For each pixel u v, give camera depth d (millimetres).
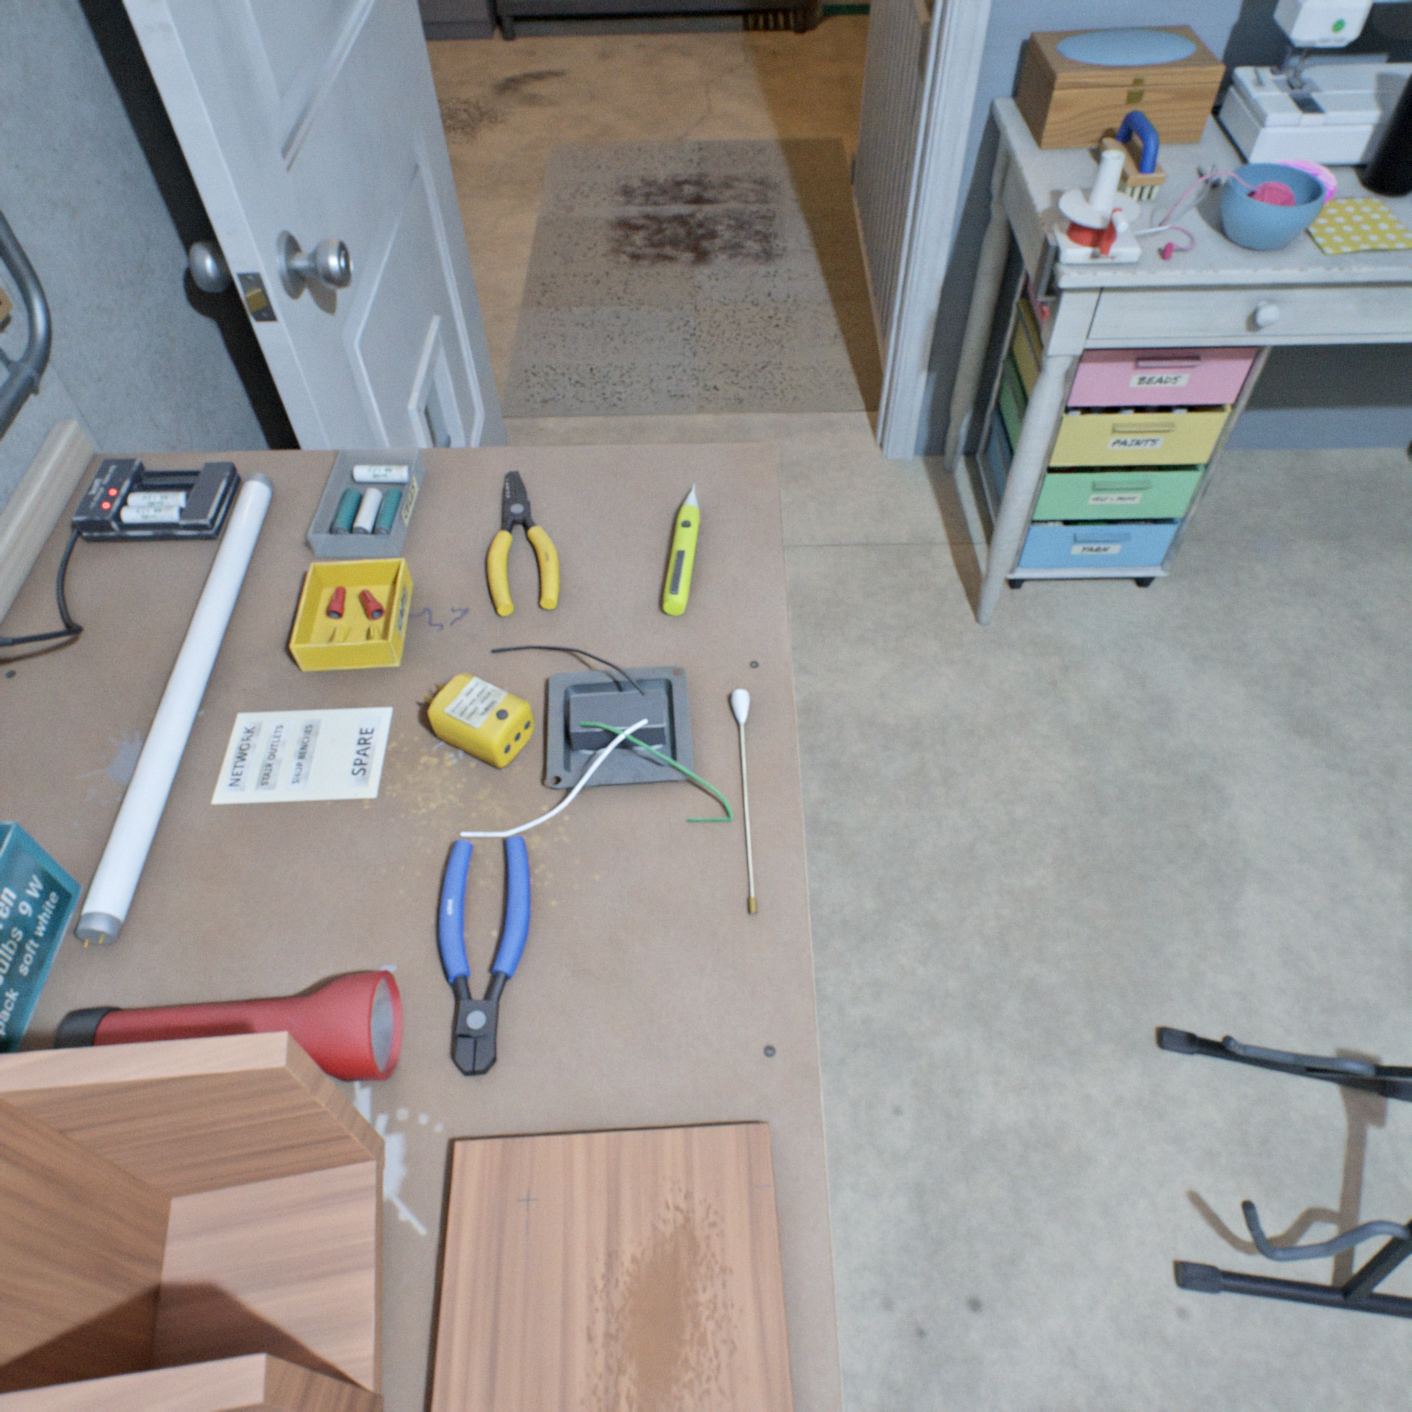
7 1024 628
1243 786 1793
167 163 1167
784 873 701
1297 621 2019
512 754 754
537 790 746
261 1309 533
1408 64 1598
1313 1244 1272
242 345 1347
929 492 2268
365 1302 534
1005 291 2030
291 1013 601
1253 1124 1456
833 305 2708
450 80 3615
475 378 2014
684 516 890
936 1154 1441
